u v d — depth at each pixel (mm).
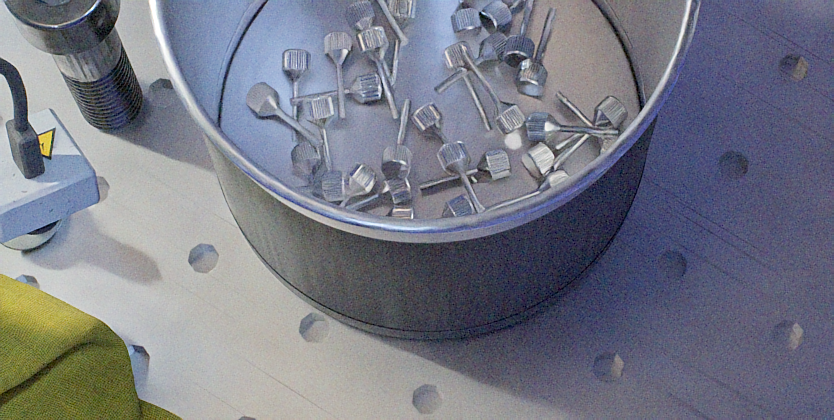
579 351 877
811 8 917
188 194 898
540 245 772
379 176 886
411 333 862
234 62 900
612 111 876
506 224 726
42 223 701
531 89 889
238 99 896
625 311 881
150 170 901
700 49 912
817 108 904
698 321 880
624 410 870
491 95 883
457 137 890
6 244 880
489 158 875
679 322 880
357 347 879
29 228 700
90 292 887
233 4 874
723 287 884
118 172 901
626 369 875
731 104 905
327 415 871
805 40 913
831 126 902
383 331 866
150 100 909
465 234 726
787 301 882
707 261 887
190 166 901
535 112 883
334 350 878
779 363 875
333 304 851
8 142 708
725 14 917
